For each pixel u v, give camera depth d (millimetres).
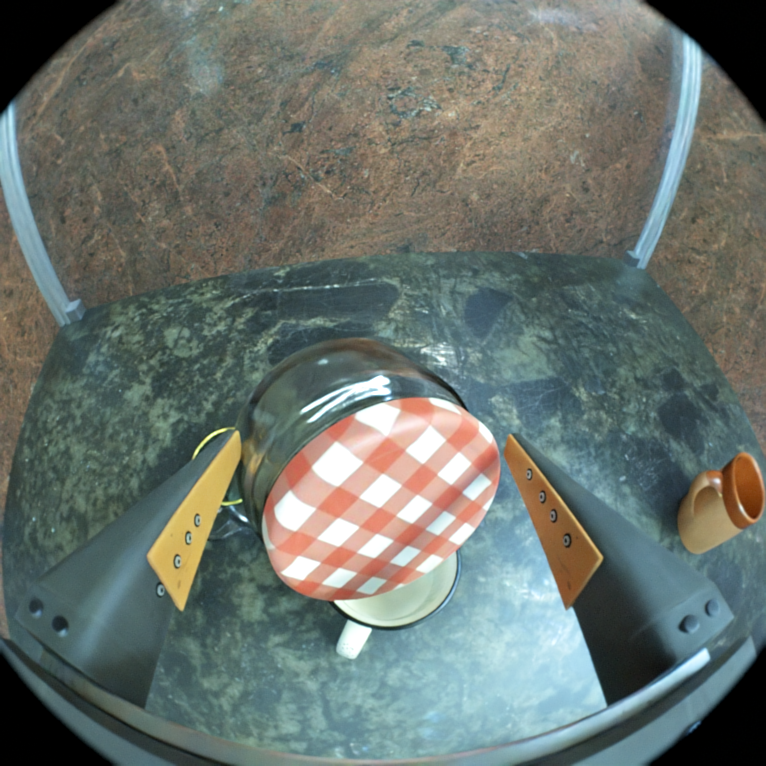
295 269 514
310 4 212
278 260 513
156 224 406
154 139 306
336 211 468
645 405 380
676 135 350
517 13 228
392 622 184
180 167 353
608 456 336
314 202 450
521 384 394
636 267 602
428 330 440
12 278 288
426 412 96
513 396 383
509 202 494
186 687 182
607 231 555
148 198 370
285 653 219
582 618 57
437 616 245
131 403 357
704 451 334
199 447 236
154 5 127
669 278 539
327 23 241
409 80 325
